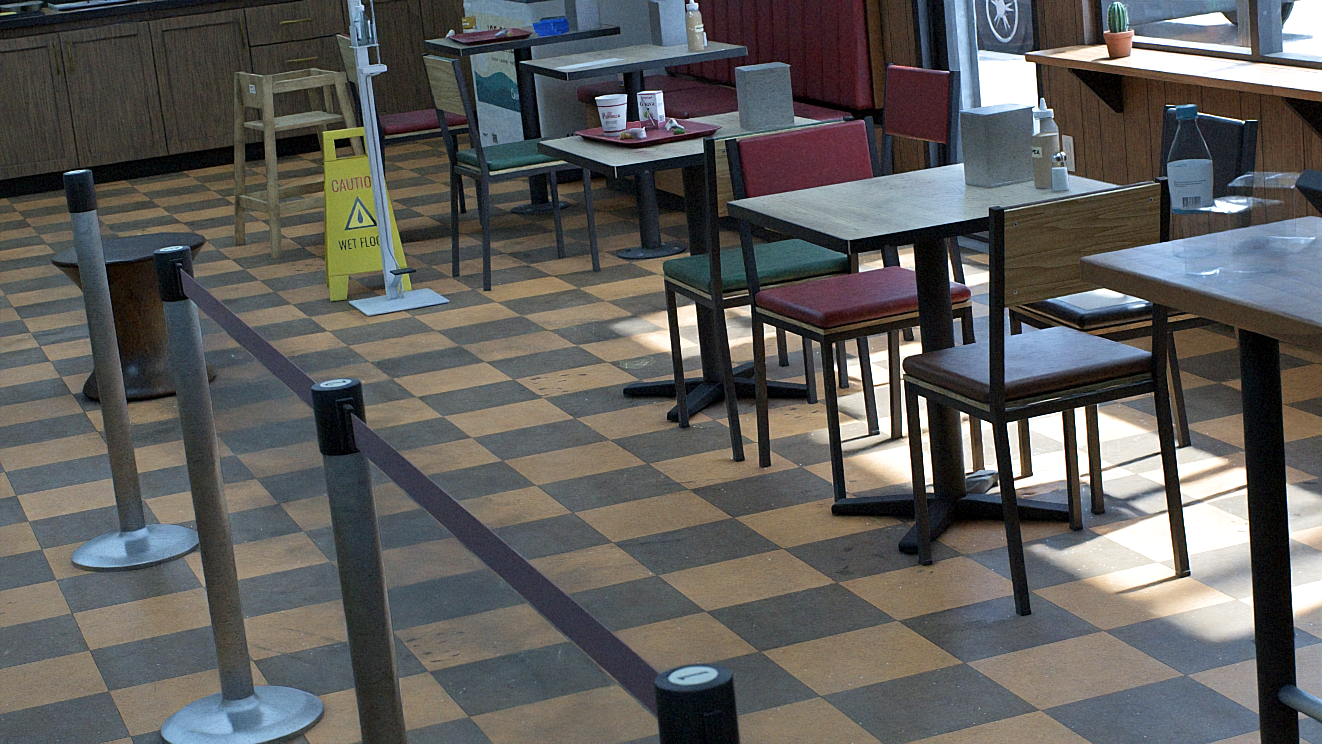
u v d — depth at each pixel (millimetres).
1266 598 3898
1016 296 5013
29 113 12966
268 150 10302
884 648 5033
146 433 7533
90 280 6108
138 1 13121
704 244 7111
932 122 7243
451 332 8512
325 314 9056
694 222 7100
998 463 5105
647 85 10918
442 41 10757
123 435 6200
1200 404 6593
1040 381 5135
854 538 5769
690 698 2169
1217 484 5883
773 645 5120
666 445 6758
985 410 5124
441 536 6138
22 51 12899
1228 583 5197
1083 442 6355
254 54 13296
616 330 8263
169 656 5458
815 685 4871
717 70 10693
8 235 11752
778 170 6306
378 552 3536
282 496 6661
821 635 5148
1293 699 3891
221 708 4966
